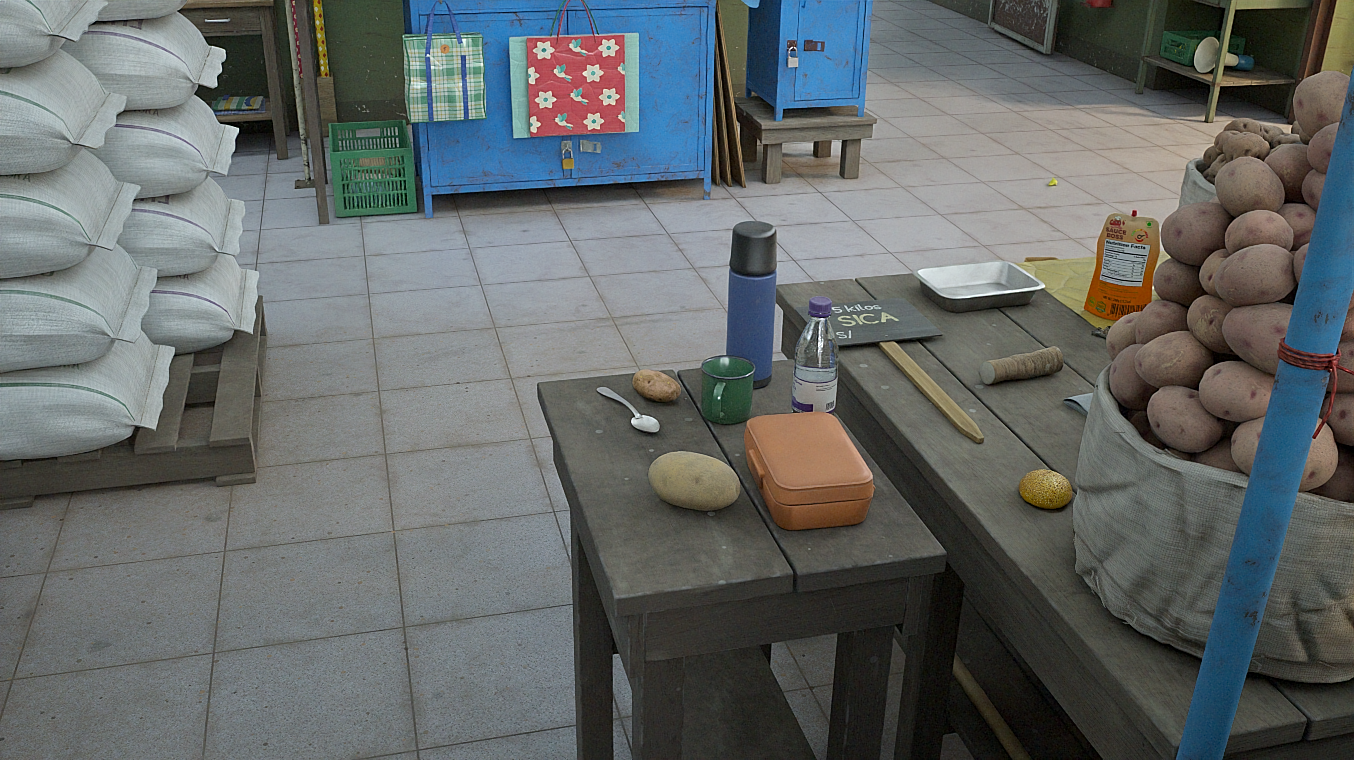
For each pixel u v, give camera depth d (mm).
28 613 2803
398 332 4218
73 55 3243
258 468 3397
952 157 6225
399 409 3718
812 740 2480
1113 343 1545
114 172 3396
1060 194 5710
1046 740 2051
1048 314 2363
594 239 5069
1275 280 1278
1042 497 1728
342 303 4436
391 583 2932
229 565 2986
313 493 3286
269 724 2495
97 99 3147
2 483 3177
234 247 3654
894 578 1636
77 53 3245
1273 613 1346
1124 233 2283
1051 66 8201
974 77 7862
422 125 5105
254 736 2463
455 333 4218
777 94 5597
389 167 5216
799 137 5684
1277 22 7109
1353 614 1332
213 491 3286
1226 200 1384
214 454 3288
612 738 2312
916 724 2114
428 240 5031
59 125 2807
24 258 2901
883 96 7360
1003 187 5791
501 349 4109
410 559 3021
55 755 2404
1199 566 1373
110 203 3203
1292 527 1298
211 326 3670
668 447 1881
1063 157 6261
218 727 2484
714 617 1613
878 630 1722
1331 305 946
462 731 2487
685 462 1695
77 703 2538
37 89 2806
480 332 4228
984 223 5325
